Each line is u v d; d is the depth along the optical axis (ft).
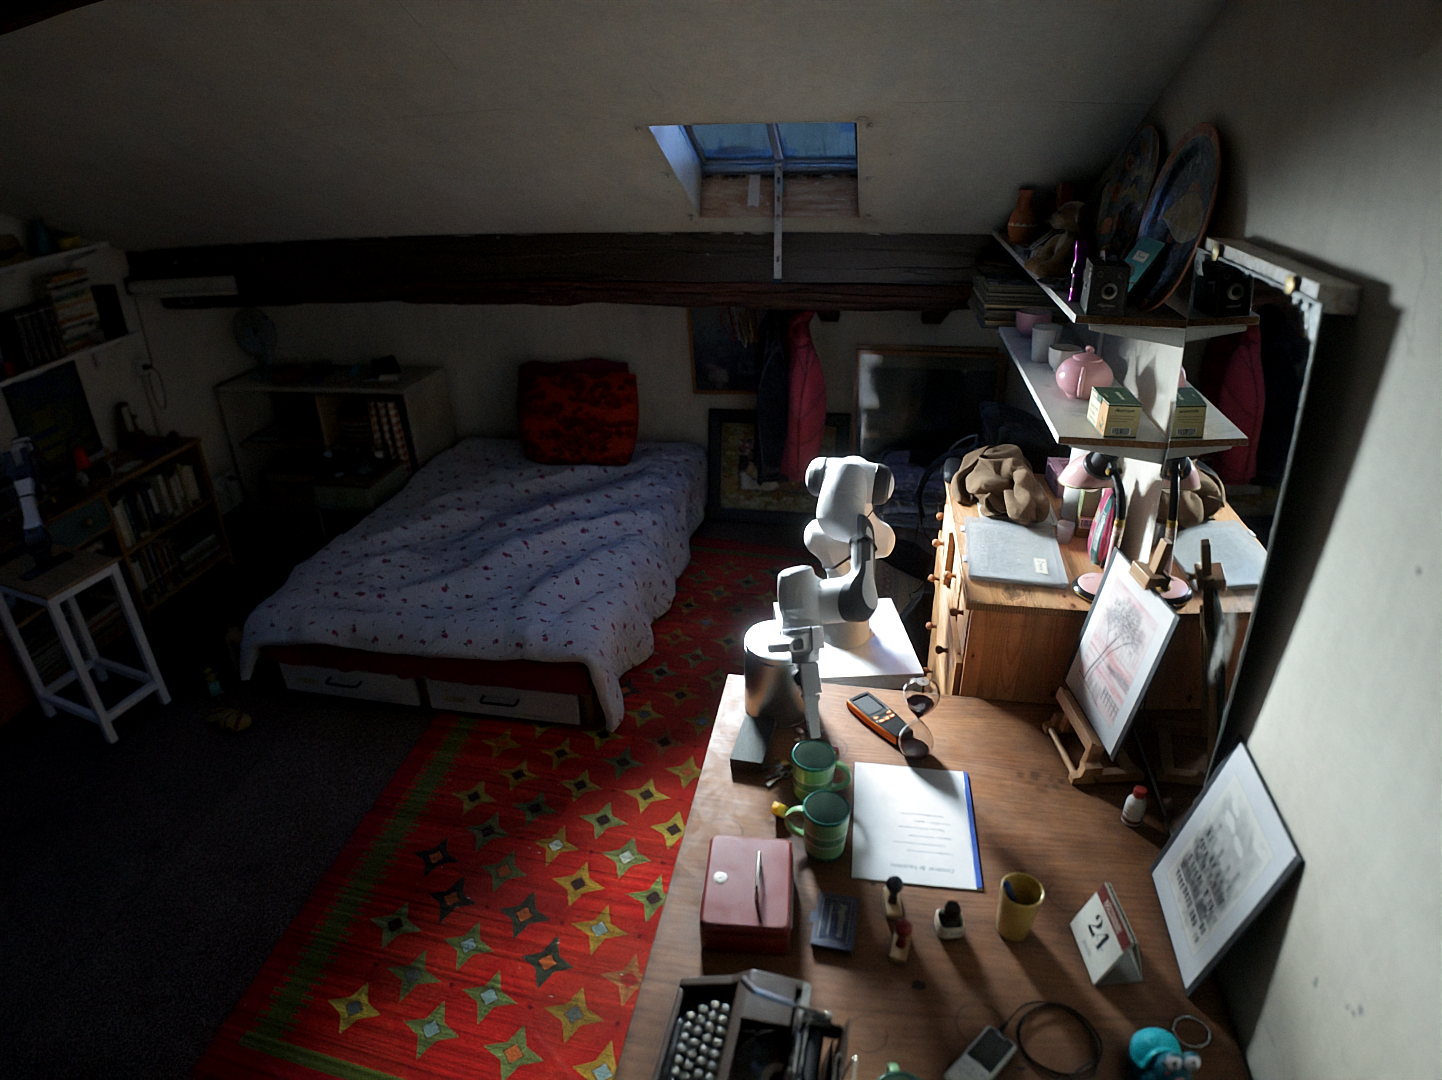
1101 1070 3.829
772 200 9.911
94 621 11.190
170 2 5.382
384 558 11.049
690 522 13.705
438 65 6.491
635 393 13.651
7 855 7.979
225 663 11.267
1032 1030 4.057
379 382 14.298
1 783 8.970
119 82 6.591
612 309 14.040
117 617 11.599
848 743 6.097
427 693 10.277
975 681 6.611
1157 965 4.337
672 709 10.229
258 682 10.870
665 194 9.361
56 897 7.542
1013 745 6.025
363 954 7.157
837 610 5.661
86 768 9.279
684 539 12.827
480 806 8.827
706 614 12.164
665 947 4.600
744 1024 4.130
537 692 9.823
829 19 5.603
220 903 7.617
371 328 15.032
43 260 10.184
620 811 8.735
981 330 13.074
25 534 8.989
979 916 4.717
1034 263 6.906
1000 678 6.555
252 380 14.721
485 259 11.357
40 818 8.504
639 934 7.376
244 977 6.896
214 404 14.642
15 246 9.853
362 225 10.954
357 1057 6.271
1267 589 4.235
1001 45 5.740
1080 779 5.618
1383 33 3.102
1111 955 4.204
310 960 7.078
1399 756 2.964
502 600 10.142
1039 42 5.641
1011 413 8.769
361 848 8.283
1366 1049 2.841
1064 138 7.175
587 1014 6.669
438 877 7.968
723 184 10.008
